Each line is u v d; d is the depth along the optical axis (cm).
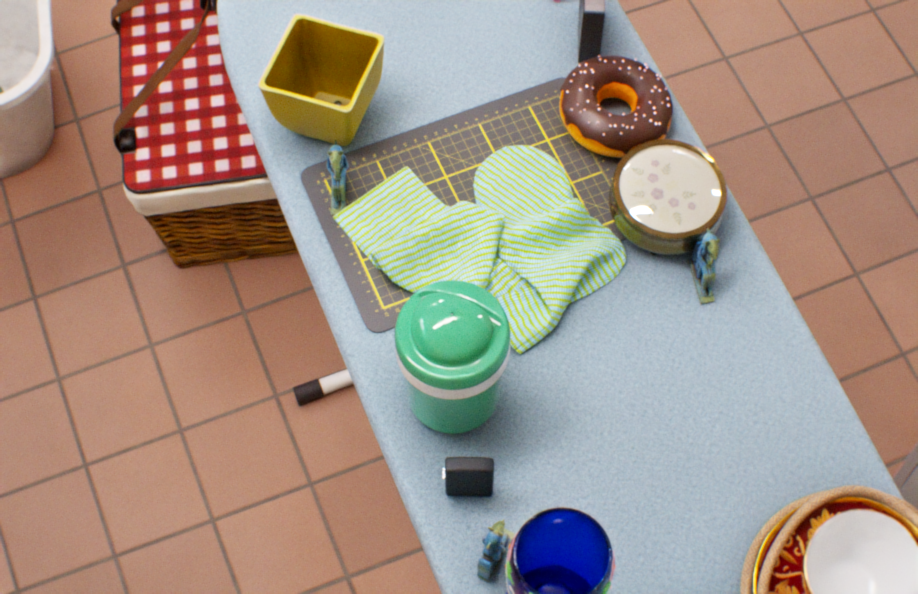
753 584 115.2
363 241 129.2
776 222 235.5
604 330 125.7
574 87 132.3
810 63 250.5
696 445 120.8
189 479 214.9
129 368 223.3
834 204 237.1
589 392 123.0
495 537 110.6
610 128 130.4
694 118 244.9
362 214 130.4
